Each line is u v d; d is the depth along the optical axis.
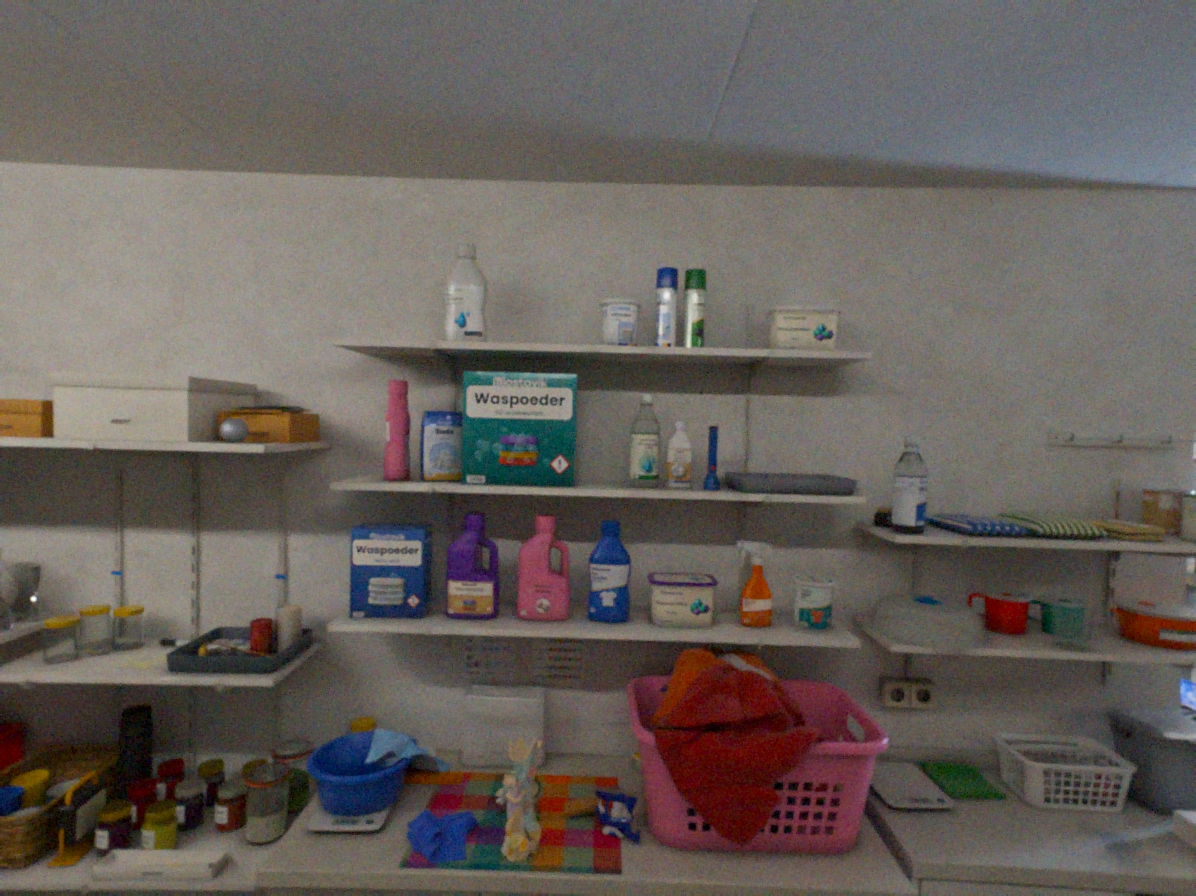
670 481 1.794
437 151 1.744
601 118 1.530
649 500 1.967
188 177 1.949
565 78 1.361
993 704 1.976
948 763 1.936
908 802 1.739
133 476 1.985
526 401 1.754
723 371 1.949
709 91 1.398
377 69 1.351
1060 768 1.763
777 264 1.935
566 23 1.178
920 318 1.936
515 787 1.509
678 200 1.932
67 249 1.962
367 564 1.798
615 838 1.595
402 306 1.955
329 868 1.473
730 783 1.463
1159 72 1.314
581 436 1.962
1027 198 1.919
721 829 1.470
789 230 1.931
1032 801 1.787
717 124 1.547
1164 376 1.933
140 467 1.984
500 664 1.990
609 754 1.995
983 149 1.661
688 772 1.480
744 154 1.710
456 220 1.943
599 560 1.804
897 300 1.935
